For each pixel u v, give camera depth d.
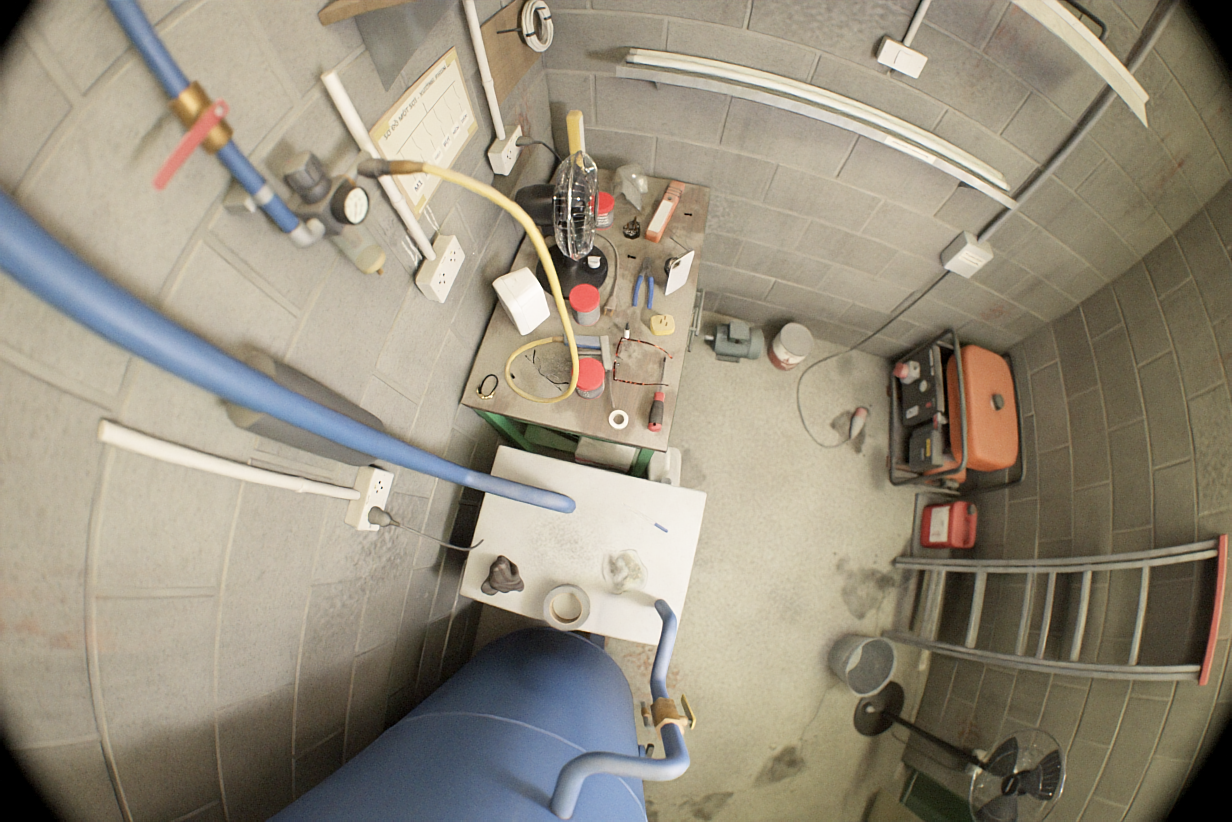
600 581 0.956
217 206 0.269
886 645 1.310
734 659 1.505
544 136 1.126
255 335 0.373
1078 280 0.878
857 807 1.146
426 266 0.688
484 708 0.583
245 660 0.353
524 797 0.351
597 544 0.986
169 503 0.262
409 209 0.571
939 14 0.452
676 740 0.439
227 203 0.270
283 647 0.441
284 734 0.397
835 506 1.717
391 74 0.417
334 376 0.543
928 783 1.019
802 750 1.320
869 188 1.045
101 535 0.165
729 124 1.006
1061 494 0.970
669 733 0.463
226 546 0.351
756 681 1.464
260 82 0.248
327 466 0.556
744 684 1.462
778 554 1.655
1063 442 1.016
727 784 1.281
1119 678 0.328
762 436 1.833
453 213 0.771
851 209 1.155
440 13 0.327
